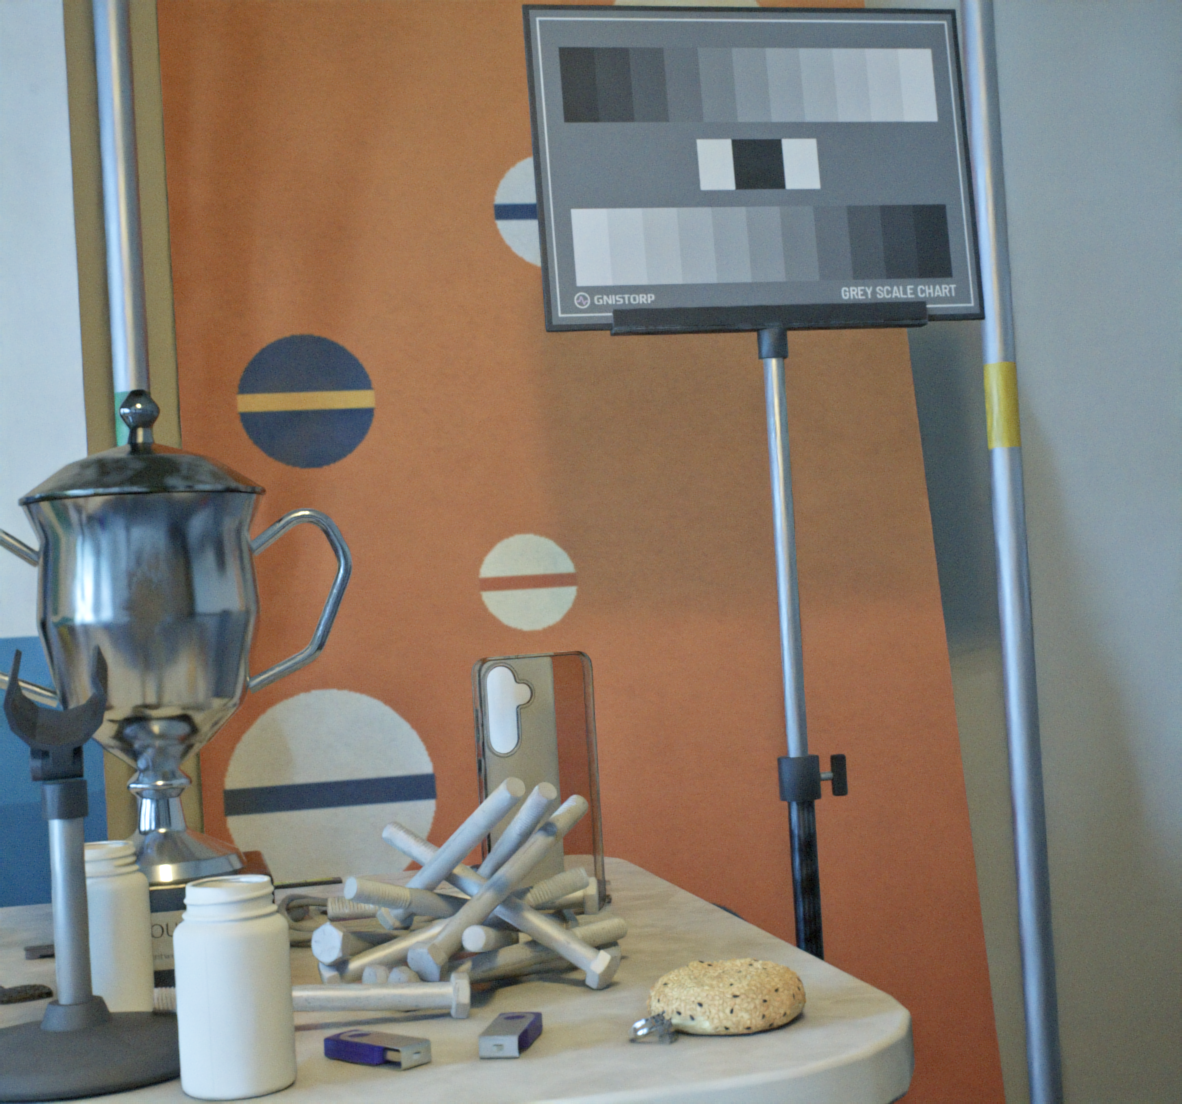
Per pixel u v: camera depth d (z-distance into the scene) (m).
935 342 2.503
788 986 0.843
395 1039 0.819
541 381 2.258
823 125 1.746
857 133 1.752
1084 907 2.524
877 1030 0.826
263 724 2.113
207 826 2.079
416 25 2.312
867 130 1.755
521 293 2.274
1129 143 2.573
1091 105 2.563
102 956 0.933
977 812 2.495
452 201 2.278
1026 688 2.204
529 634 2.195
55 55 2.007
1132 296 2.567
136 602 0.994
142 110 2.288
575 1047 0.828
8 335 1.984
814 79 1.749
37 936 1.222
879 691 2.271
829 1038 0.817
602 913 1.178
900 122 1.763
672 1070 0.778
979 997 2.223
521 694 1.206
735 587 2.258
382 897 0.956
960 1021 2.213
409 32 2.309
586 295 1.680
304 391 2.196
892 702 2.271
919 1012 2.205
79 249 2.267
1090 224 2.557
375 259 2.244
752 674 2.242
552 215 1.681
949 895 2.240
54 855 0.842
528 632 2.196
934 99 1.773
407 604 2.173
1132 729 2.547
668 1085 0.755
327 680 2.137
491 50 2.326
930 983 2.214
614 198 1.695
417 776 2.137
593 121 1.699
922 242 1.755
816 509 2.299
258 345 2.195
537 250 2.289
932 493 2.495
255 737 2.108
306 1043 0.867
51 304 1.995
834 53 1.756
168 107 2.228
